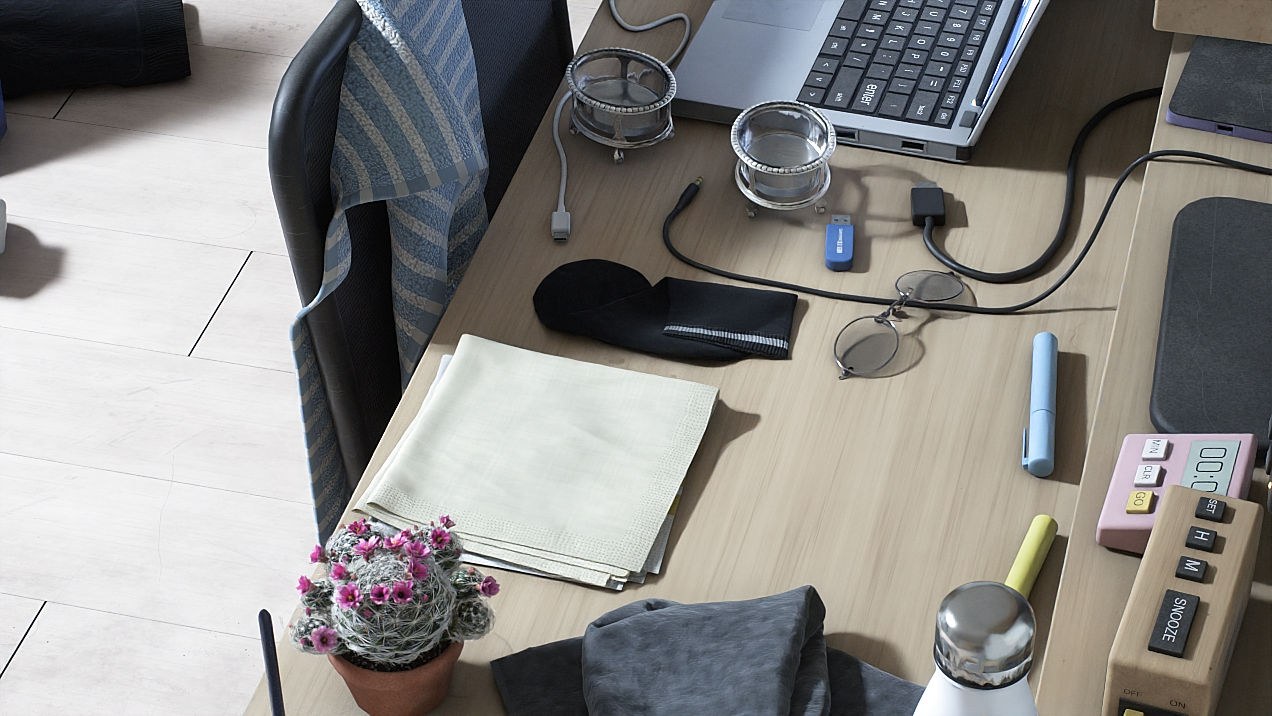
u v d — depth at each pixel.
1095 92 1.924
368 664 1.453
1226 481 1.410
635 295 1.747
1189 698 1.270
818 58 1.930
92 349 2.889
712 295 1.748
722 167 1.864
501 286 1.769
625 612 1.501
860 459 1.635
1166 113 1.719
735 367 1.702
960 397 1.676
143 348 2.889
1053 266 1.774
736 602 1.500
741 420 1.664
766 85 1.909
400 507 1.592
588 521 1.585
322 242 1.710
